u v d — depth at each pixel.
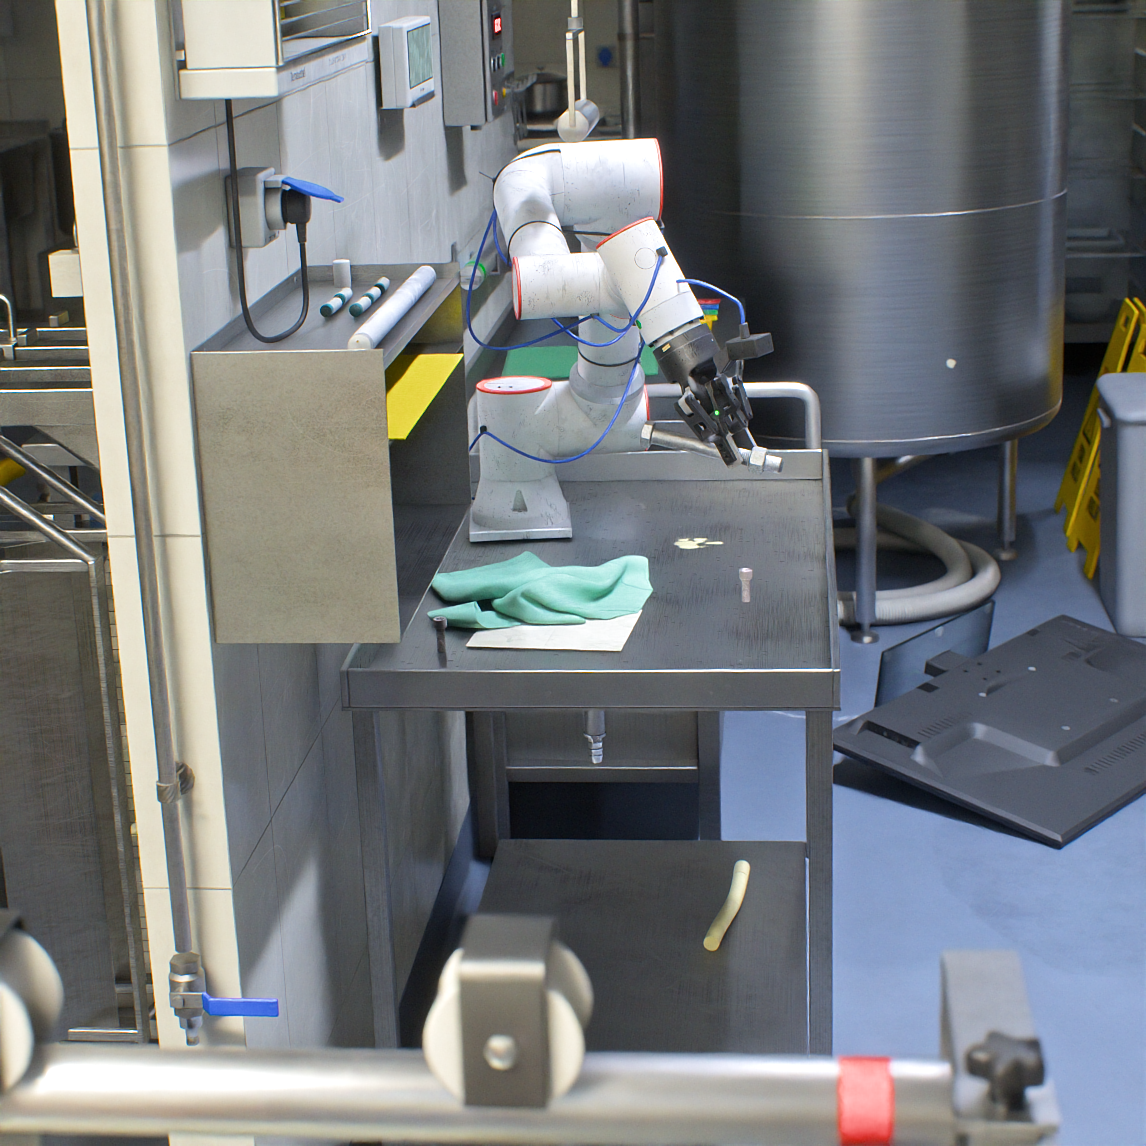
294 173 2.736
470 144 4.221
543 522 3.414
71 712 2.454
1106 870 4.056
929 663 4.786
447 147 3.941
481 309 4.356
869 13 4.874
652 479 3.705
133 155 2.189
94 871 2.513
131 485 2.246
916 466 6.907
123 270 2.182
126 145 2.187
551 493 3.426
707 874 3.751
